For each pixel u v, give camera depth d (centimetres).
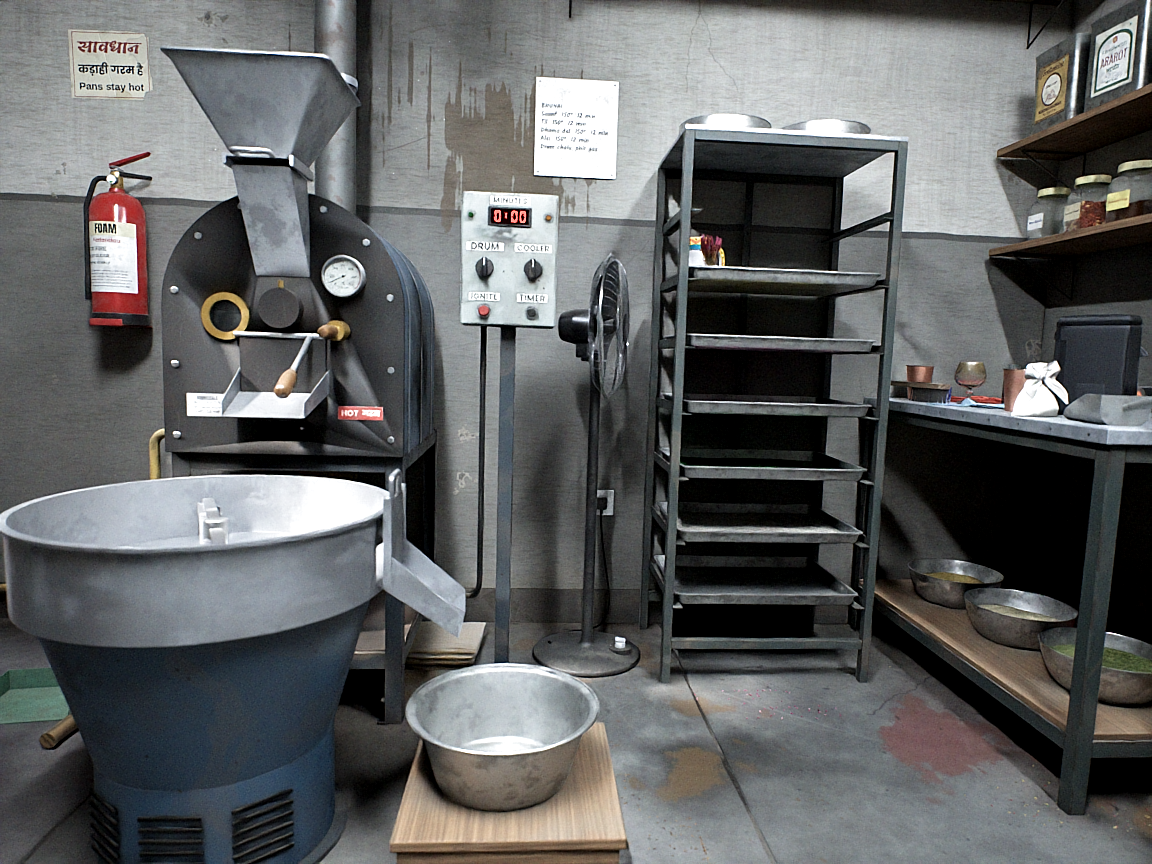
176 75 227.0
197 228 164.2
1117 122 205.9
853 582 260.3
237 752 119.1
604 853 124.9
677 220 212.7
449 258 238.7
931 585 227.6
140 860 119.8
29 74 224.1
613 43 234.9
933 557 261.4
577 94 235.3
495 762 125.7
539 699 155.1
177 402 168.1
